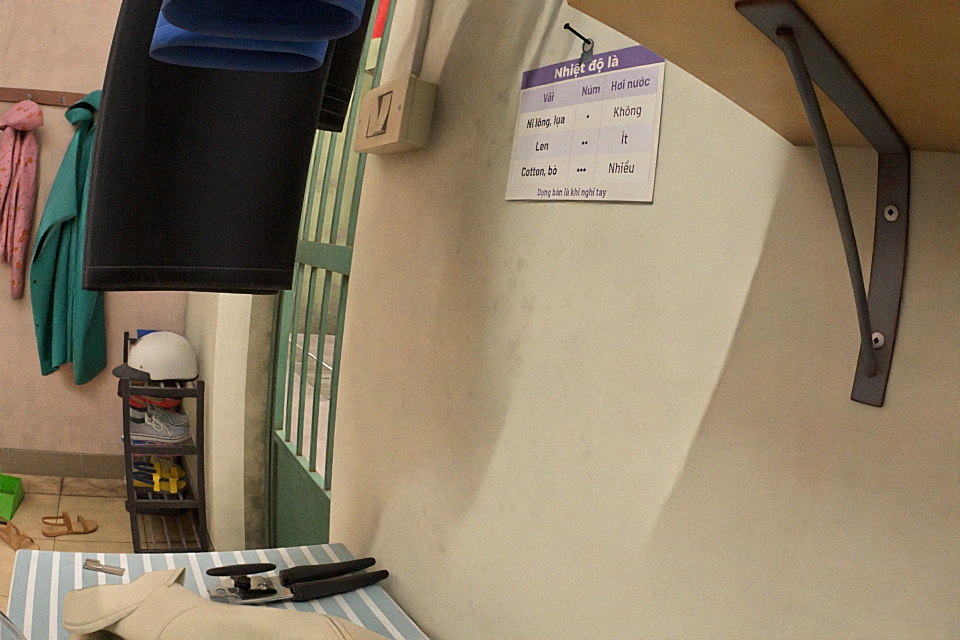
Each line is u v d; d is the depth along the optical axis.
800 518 0.256
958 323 0.197
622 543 0.353
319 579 0.562
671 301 0.340
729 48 0.174
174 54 0.309
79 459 2.031
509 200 0.474
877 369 0.229
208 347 1.693
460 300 0.523
